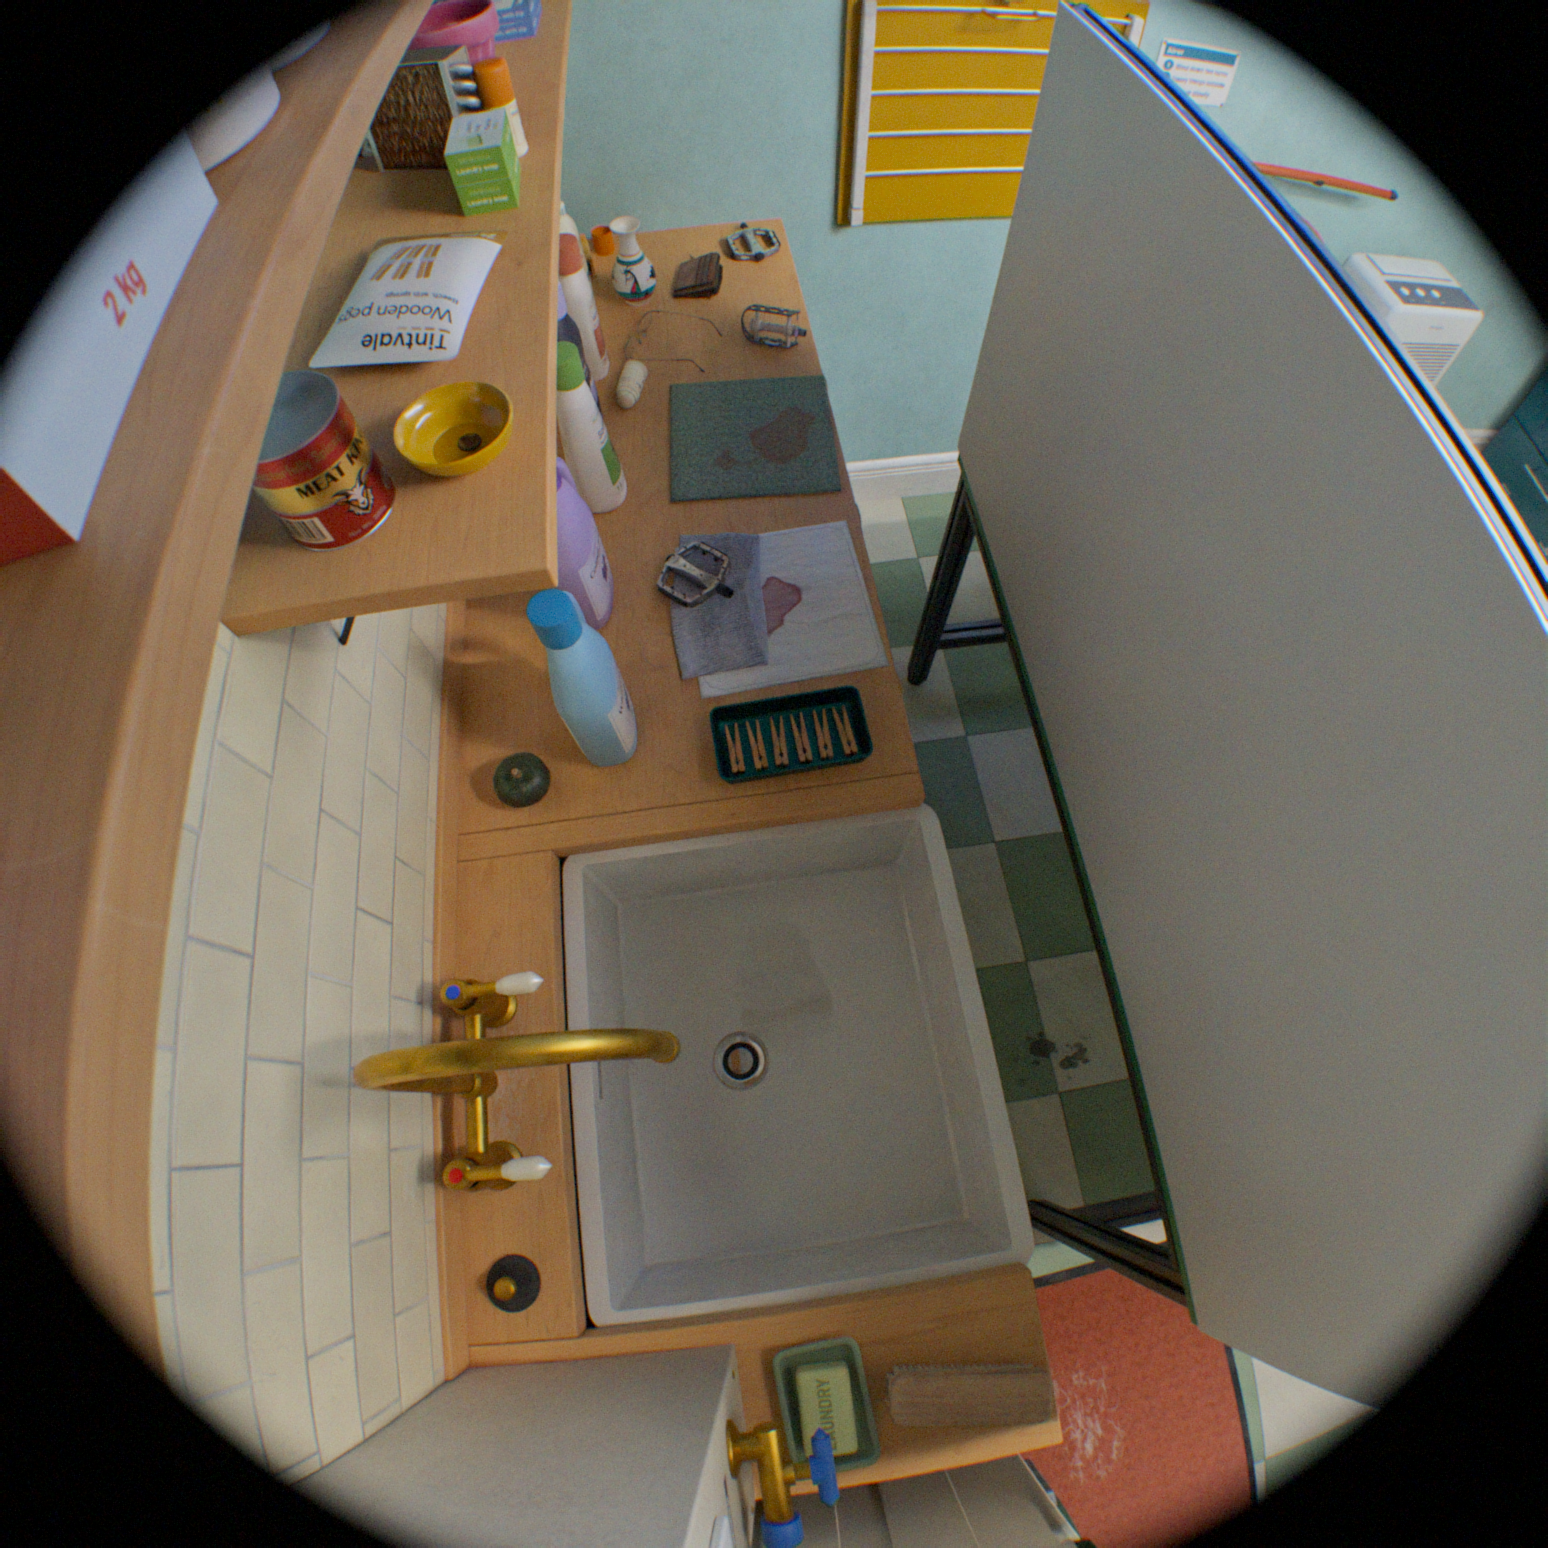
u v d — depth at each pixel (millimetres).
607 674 879
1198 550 698
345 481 533
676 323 1373
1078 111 746
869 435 2129
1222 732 699
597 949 1017
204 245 249
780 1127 1063
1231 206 554
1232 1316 741
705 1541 409
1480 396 2179
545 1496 433
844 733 1013
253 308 230
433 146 781
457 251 681
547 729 1034
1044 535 1046
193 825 494
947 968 975
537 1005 887
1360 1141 549
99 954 146
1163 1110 885
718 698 1051
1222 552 661
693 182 1426
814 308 1736
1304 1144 621
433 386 648
